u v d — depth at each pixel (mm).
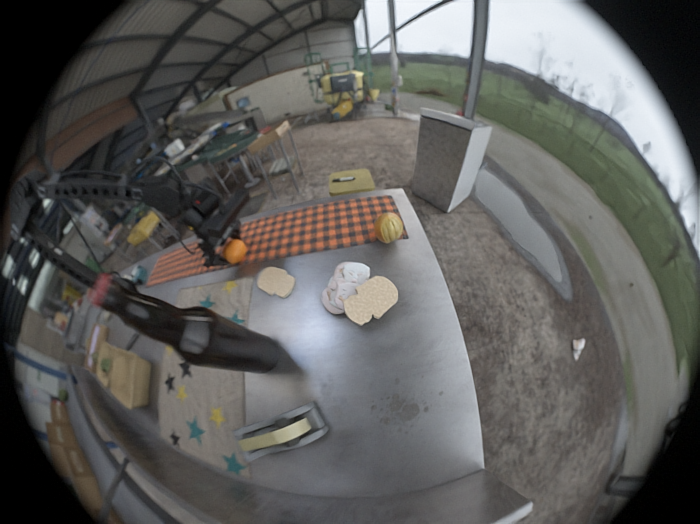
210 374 272
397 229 352
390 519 92
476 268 1323
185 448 171
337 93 4035
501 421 699
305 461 190
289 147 3371
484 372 910
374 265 373
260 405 244
